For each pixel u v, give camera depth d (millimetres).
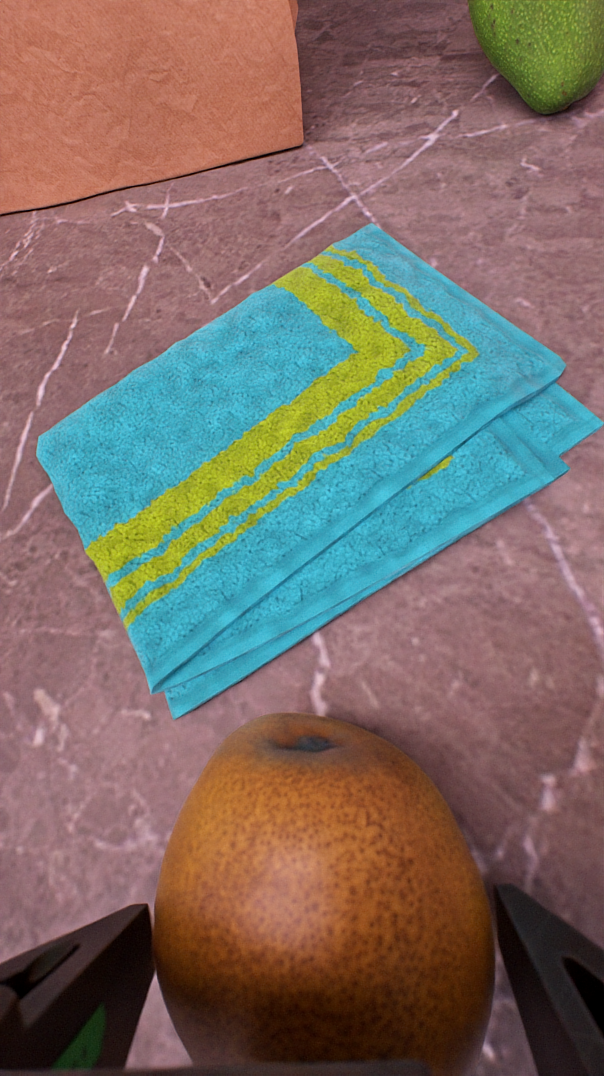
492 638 149
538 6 189
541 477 152
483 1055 116
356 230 224
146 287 239
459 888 83
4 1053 55
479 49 253
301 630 154
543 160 215
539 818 131
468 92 242
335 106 260
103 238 260
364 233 209
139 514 172
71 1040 68
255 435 175
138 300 237
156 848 148
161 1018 132
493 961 84
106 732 164
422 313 179
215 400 184
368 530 157
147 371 192
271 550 158
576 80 203
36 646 181
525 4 190
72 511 173
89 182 267
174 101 229
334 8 296
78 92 225
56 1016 65
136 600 157
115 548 165
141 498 174
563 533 156
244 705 157
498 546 159
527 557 156
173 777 154
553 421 166
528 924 83
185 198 258
